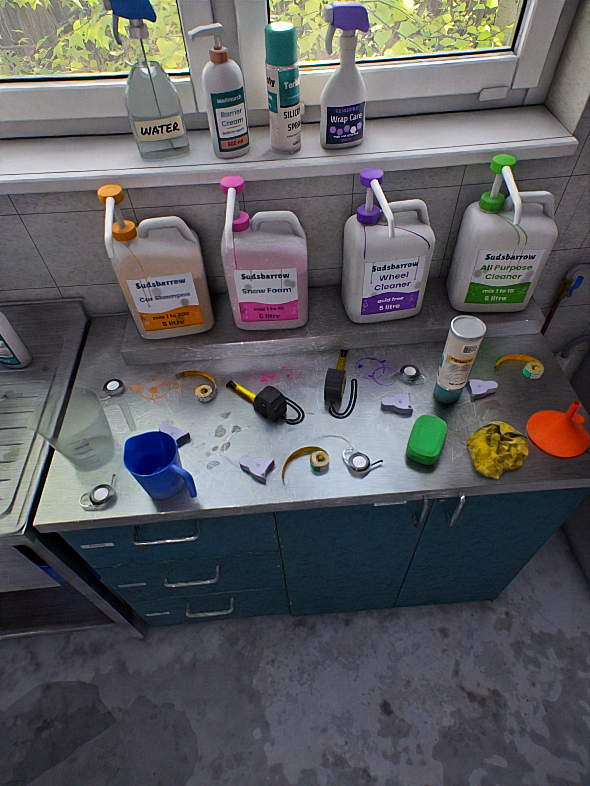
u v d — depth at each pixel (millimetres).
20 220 1122
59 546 1113
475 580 1515
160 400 1149
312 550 1237
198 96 1081
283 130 1026
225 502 978
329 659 1605
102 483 1014
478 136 1088
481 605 1696
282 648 1629
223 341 1196
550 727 1483
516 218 922
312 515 1083
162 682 1581
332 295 1292
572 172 1137
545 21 1029
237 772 1436
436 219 1199
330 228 1194
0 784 1444
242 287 1106
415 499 1008
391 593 1556
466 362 1000
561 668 1575
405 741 1468
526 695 1532
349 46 943
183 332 1196
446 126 1125
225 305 1280
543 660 1590
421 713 1509
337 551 1255
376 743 1467
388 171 1097
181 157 1072
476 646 1618
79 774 1448
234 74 955
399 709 1516
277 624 1675
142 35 907
